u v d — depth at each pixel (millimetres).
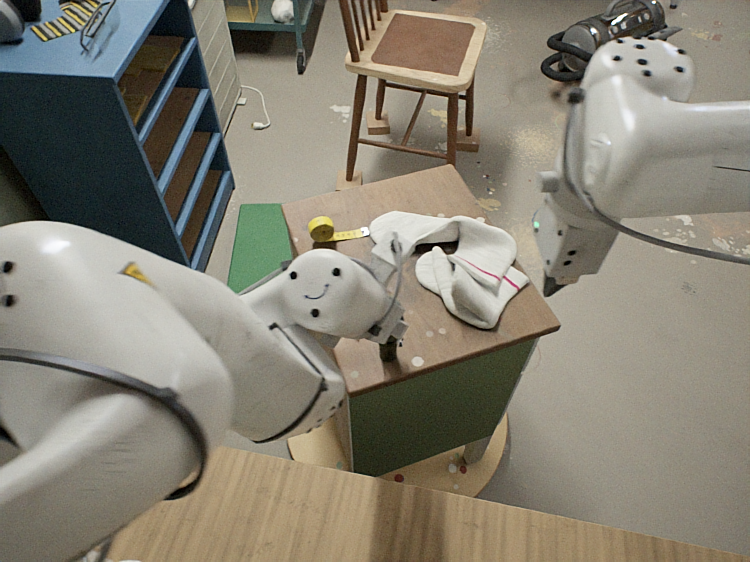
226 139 2184
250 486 727
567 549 681
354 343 849
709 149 340
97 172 1326
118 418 201
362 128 2233
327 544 683
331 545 683
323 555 676
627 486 1350
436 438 1106
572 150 405
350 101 2349
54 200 1415
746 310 1680
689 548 683
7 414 221
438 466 1333
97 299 230
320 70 2497
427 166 2089
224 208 1907
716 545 1270
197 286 328
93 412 201
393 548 681
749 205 365
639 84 380
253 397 384
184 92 1665
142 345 223
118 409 203
